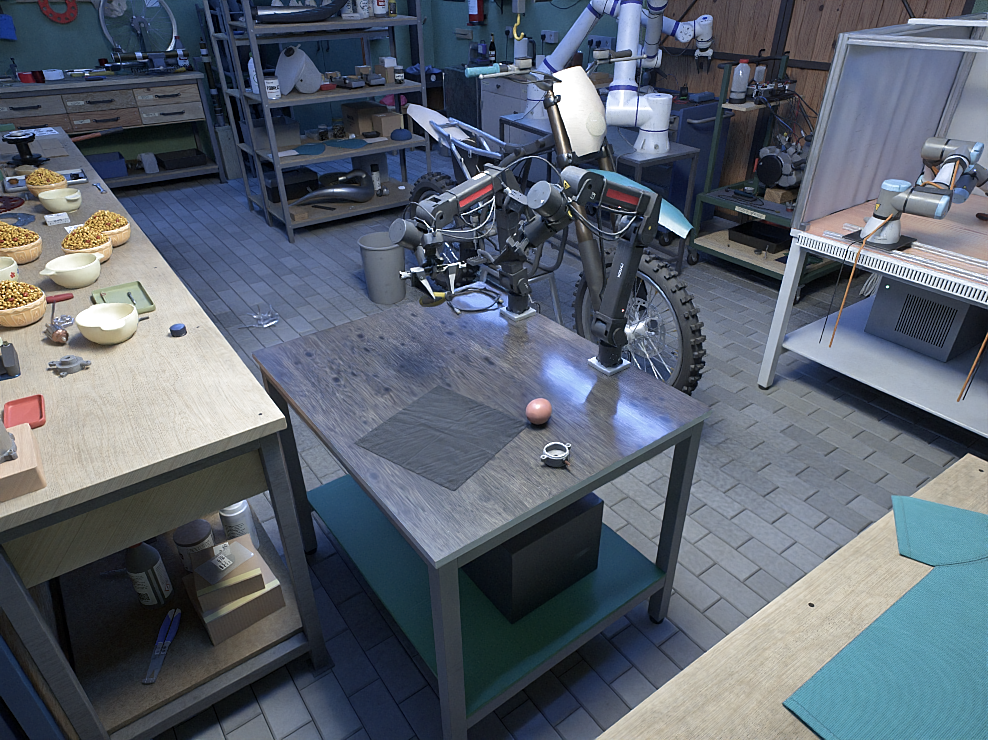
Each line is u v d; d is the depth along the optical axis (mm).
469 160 3152
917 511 1221
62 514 1271
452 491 1366
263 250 4655
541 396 1660
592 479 1413
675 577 2161
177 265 4435
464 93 6117
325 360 1823
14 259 2129
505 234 1859
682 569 2189
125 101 5381
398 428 1551
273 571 1997
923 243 2531
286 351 1867
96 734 1540
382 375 1753
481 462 1443
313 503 2139
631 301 2728
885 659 970
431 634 1719
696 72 4889
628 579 1863
